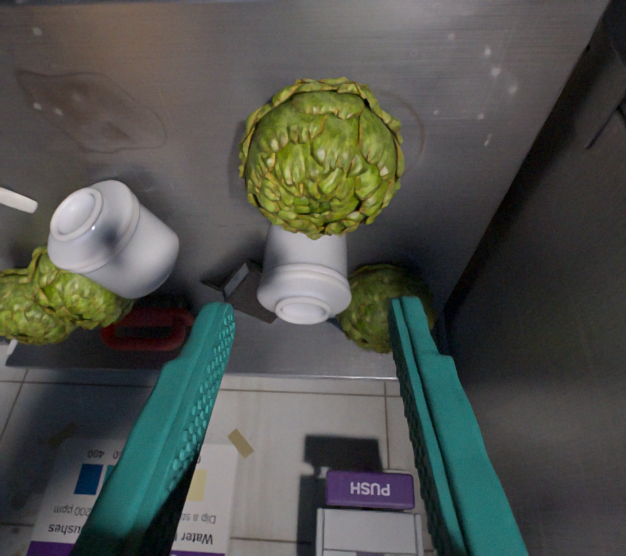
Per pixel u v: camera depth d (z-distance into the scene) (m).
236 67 0.318
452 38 0.291
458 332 0.633
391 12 0.278
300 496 0.594
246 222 0.486
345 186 0.286
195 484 0.606
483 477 0.092
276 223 0.329
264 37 0.297
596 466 0.301
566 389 0.341
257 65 0.315
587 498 0.311
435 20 0.281
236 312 0.705
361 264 0.553
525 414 0.412
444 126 0.355
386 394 0.661
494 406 0.490
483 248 0.535
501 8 0.272
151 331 0.712
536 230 0.396
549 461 0.366
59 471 0.624
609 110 0.288
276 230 0.458
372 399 0.658
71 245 0.396
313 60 0.310
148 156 0.403
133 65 0.320
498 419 0.478
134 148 0.395
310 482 0.603
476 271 0.559
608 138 0.294
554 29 0.282
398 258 0.536
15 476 0.626
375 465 0.610
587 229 0.317
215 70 0.321
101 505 0.092
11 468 0.632
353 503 0.467
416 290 0.507
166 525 0.096
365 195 0.293
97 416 0.665
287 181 0.281
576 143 0.333
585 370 0.316
